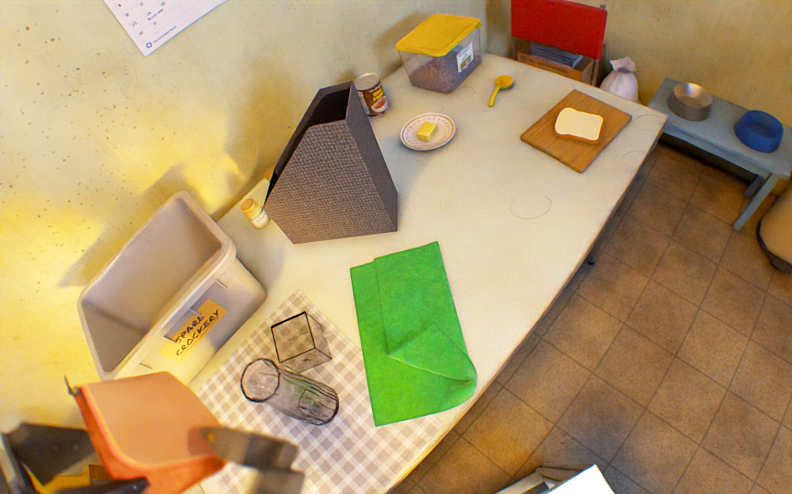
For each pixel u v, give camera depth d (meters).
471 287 0.727
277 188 0.731
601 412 1.134
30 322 0.752
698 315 1.203
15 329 0.726
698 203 1.448
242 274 0.735
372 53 1.169
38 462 0.256
